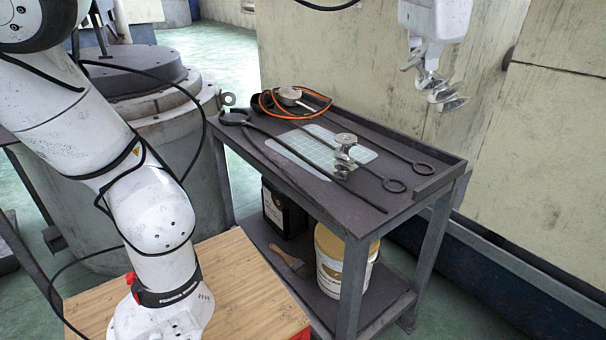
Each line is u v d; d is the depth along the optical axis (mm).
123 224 452
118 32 1536
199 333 666
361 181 817
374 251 990
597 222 729
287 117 1078
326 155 924
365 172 853
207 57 5013
